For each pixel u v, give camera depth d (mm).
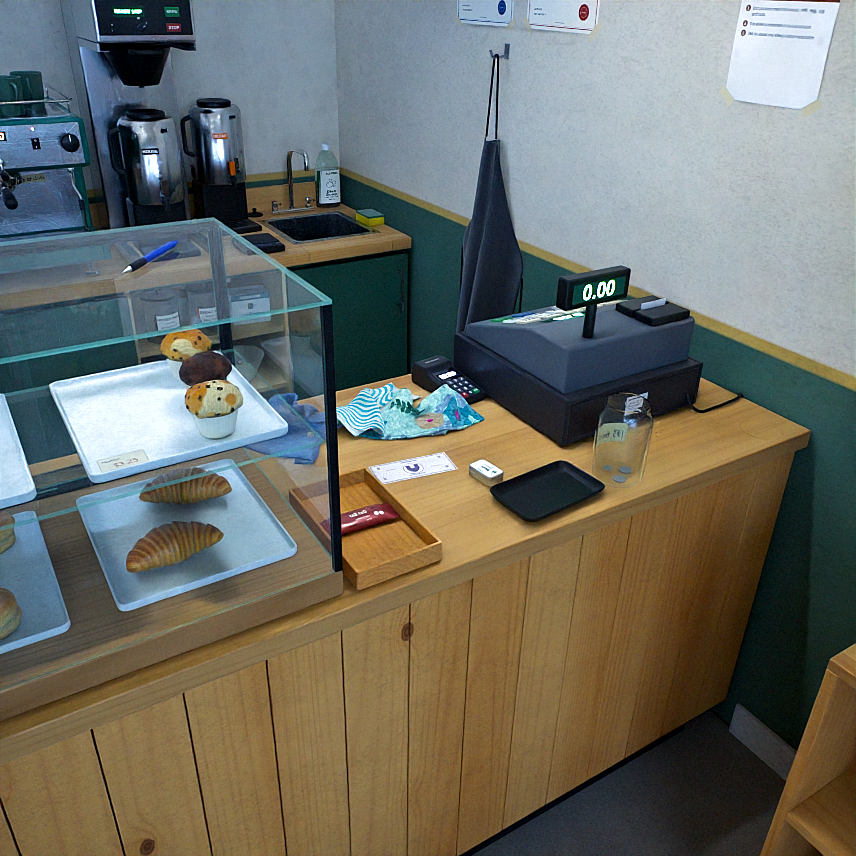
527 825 1861
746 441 1624
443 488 1446
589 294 1500
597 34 1939
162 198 2516
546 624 1493
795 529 1791
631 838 1839
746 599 1894
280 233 2888
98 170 2624
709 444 1609
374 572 1197
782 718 1957
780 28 1539
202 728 1142
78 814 1088
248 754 1215
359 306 2922
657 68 1811
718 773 1997
